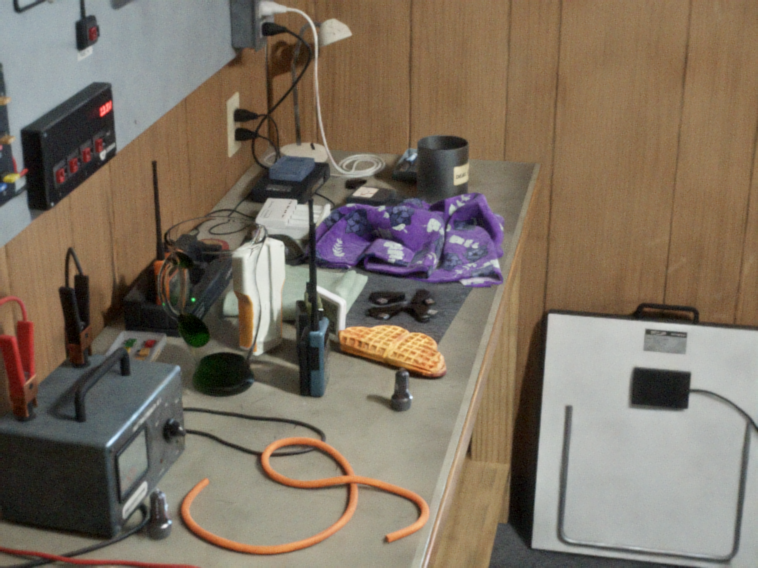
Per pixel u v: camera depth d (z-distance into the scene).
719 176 2.780
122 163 2.129
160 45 2.188
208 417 1.841
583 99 2.774
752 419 2.867
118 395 1.622
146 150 2.227
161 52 2.195
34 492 1.569
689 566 2.984
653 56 2.711
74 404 1.555
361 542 1.570
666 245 2.862
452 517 2.875
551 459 2.982
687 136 2.761
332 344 2.048
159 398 1.642
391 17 2.787
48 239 1.882
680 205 2.821
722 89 2.709
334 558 1.541
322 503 1.646
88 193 2.006
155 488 1.676
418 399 1.889
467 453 3.118
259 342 2.005
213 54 2.458
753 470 2.899
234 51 2.581
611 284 2.921
